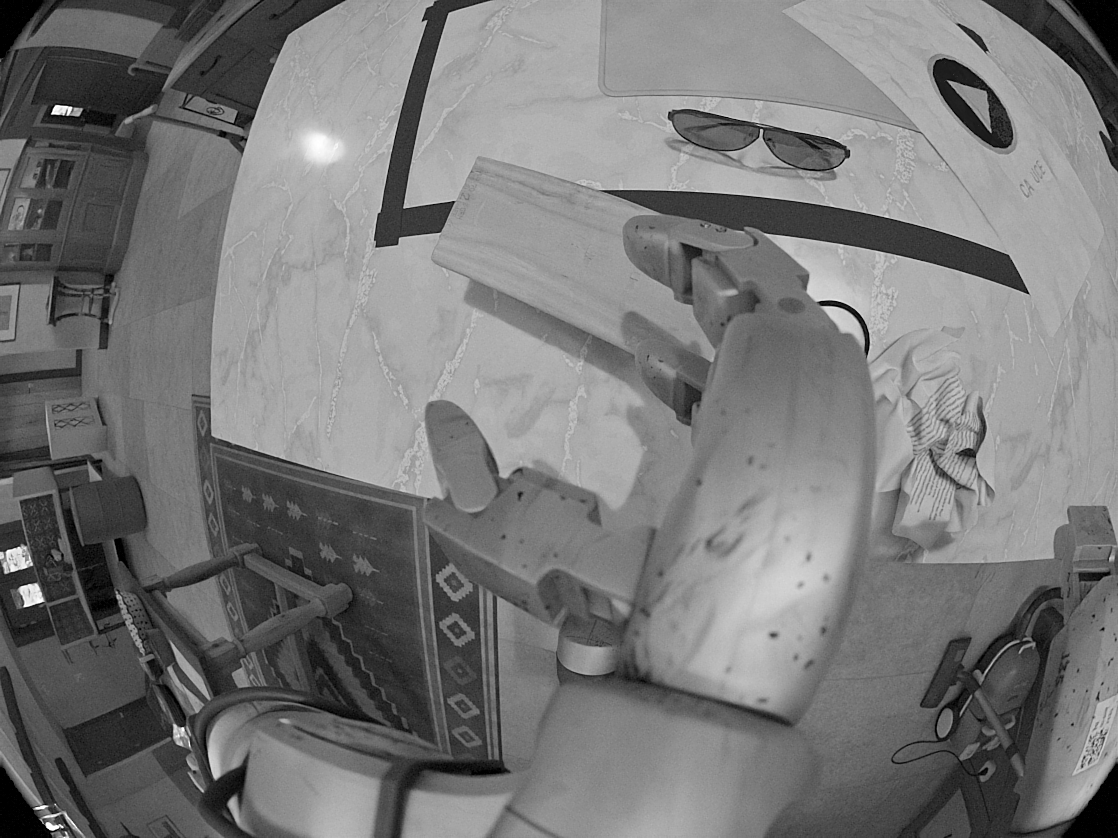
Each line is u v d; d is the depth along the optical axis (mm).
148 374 2169
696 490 71
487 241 292
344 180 442
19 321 1460
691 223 137
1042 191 188
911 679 906
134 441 2392
